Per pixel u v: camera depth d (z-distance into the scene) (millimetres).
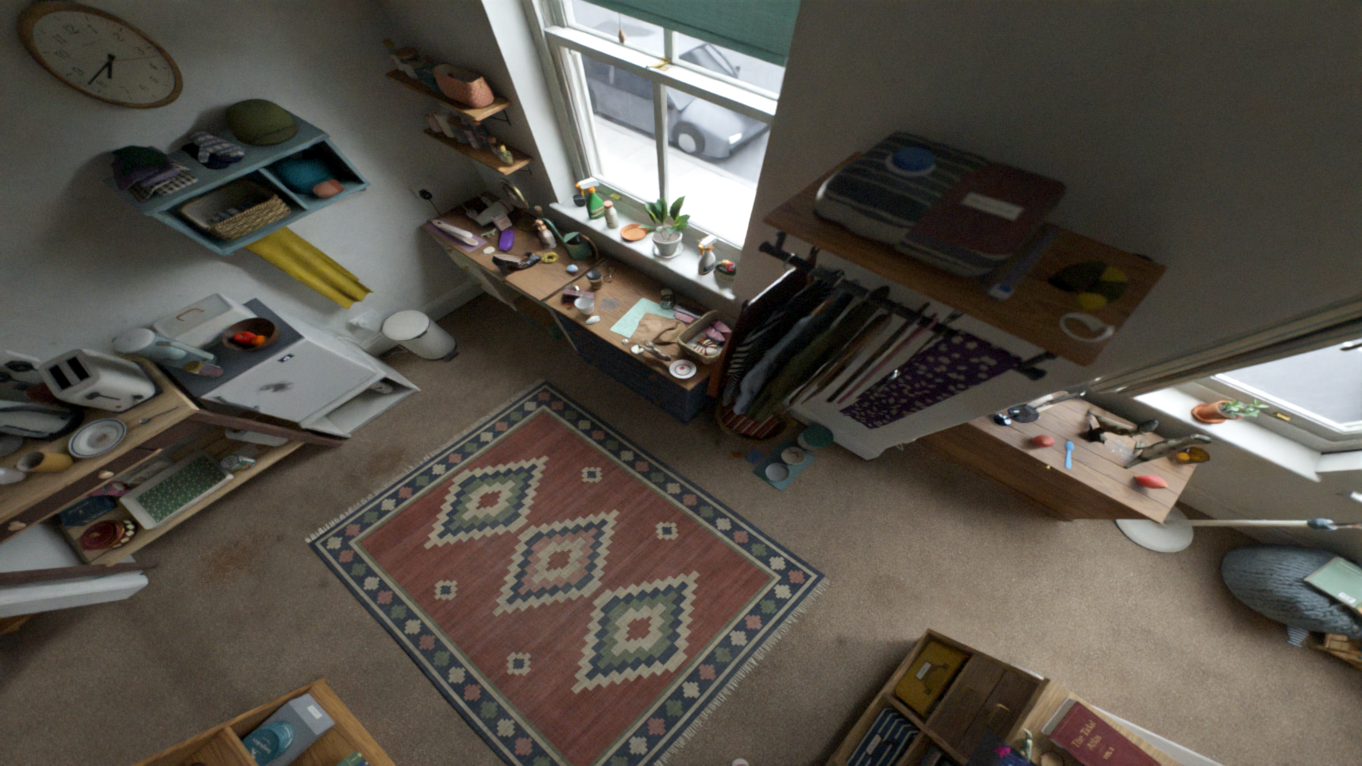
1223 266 714
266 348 1774
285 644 1991
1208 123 591
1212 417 1742
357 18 1509
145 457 1689
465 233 2080
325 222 1933
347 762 1671
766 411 1345
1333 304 1107
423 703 1877
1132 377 1612
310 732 1692
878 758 1556
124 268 1578
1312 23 482
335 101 1638
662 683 1889
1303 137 553
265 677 1932
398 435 2462
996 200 685
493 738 1812
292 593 2090
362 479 2346
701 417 2477
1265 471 1799
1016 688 1335
